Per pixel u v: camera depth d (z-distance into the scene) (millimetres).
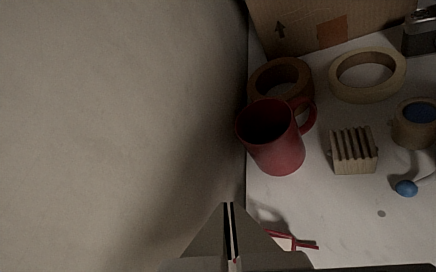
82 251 151
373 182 305
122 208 184
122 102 205
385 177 302
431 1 410
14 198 124
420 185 266
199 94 342
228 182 377
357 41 439
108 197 175
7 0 139
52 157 145
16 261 120
